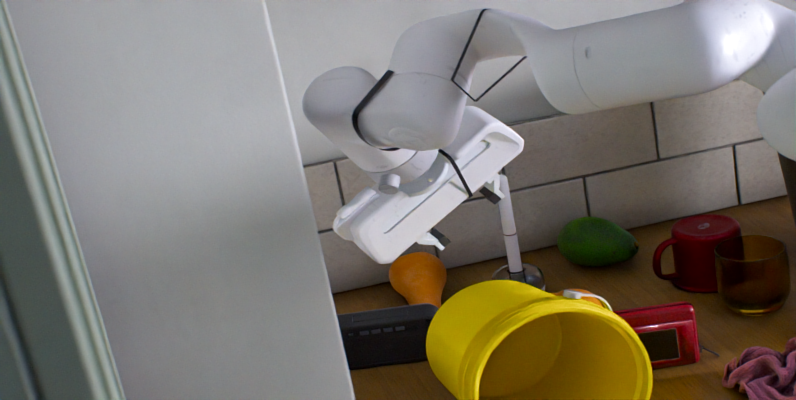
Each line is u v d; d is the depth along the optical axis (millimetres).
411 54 1458
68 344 558
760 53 1356
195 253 1295
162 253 1287
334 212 1981
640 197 2089
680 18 1303
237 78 1248
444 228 2030
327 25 1897
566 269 2011
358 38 1914
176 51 1227
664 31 1304
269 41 1244
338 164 1959
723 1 1336
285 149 1281
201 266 1300
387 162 1524
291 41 1893
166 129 1249
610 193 2075
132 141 1245
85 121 1230
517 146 1625
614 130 2041
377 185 1595
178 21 1219
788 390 1648
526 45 1381
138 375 1323
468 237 2044
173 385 1335
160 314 1307
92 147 1239
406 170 1539
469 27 1460
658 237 2071
